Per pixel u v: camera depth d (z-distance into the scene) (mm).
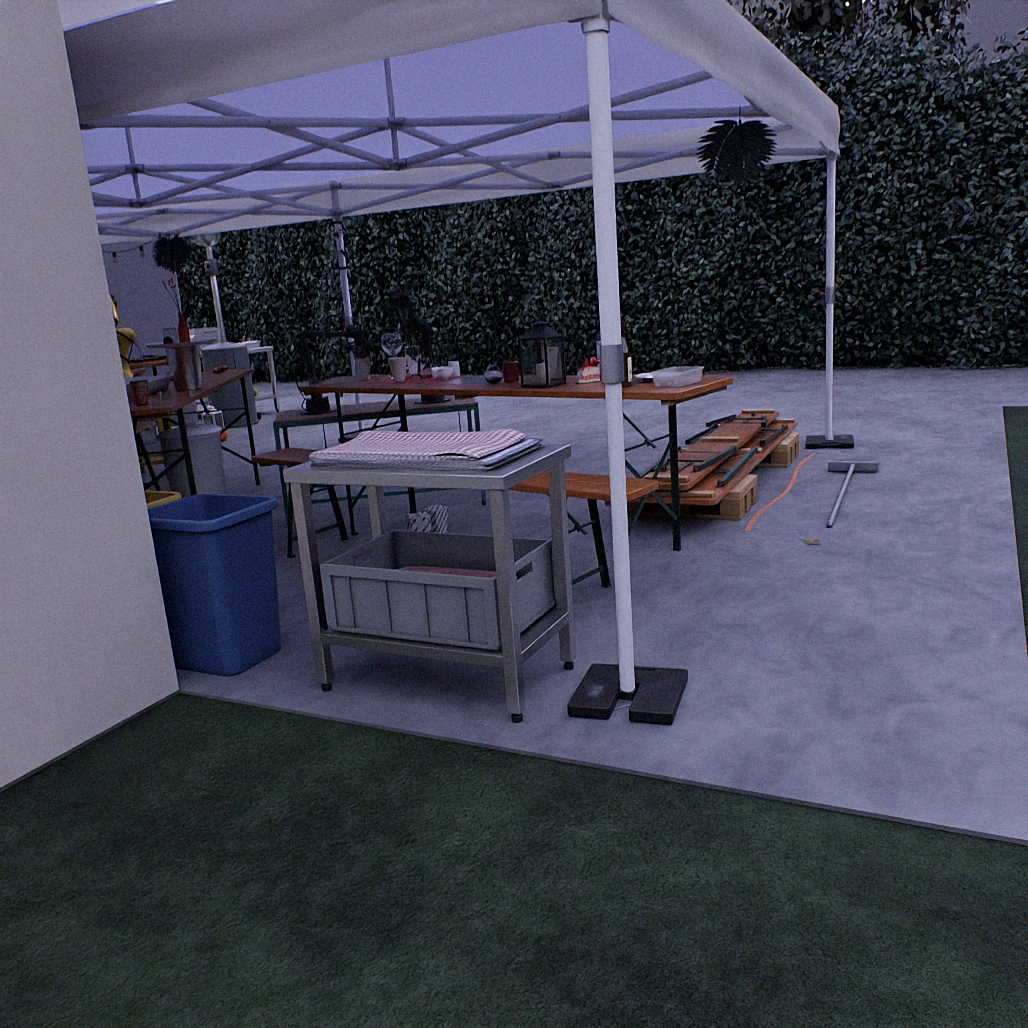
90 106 2999
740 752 2357
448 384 4279
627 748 2420
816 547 3981
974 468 5179
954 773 2190
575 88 5598
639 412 8186
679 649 3024
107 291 2698
